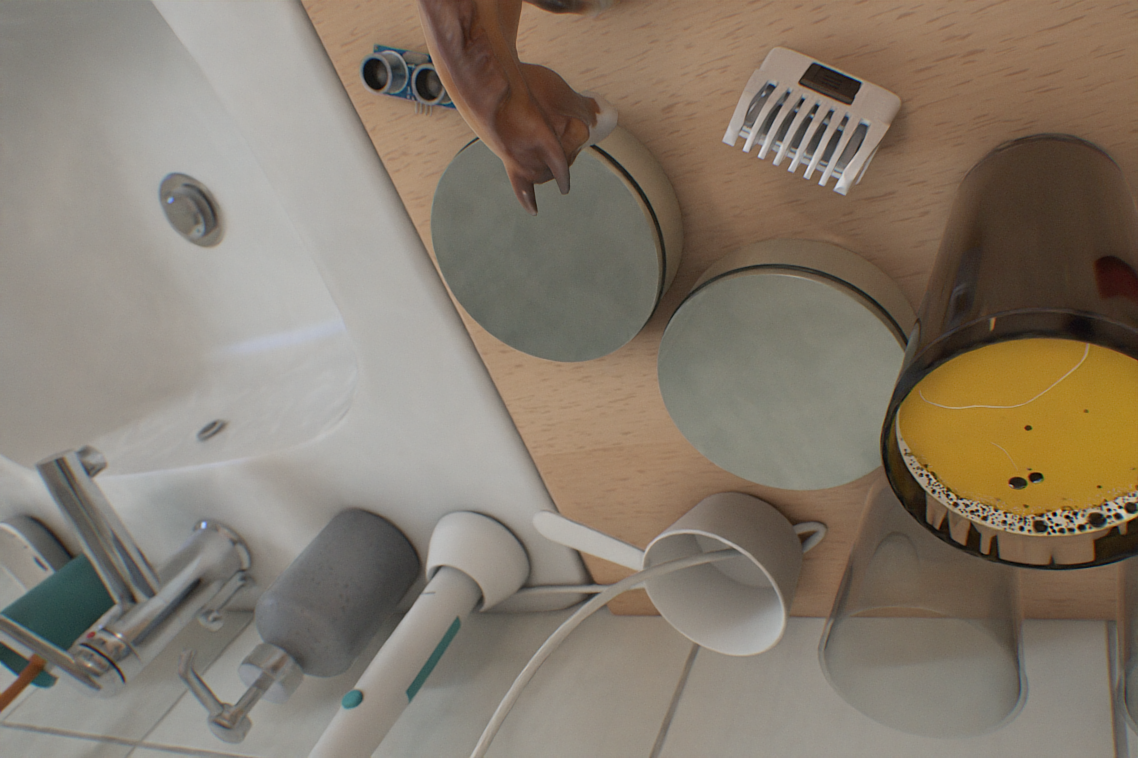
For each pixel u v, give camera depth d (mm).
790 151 302
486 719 504
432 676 557
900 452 227
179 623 611
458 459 510
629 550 437
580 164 336
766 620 434
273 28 396
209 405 721
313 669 523
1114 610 393
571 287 370
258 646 509
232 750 573
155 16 585
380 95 394
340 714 440
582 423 456
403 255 440
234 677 647
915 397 219
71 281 779
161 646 600
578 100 227
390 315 467
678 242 368
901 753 384
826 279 327
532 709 497
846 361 338
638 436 446
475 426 489
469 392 476
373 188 424
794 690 436
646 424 440
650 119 351
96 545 581
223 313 733
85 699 706
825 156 302
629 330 370
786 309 336
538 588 544
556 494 494
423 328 463
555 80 223
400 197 426
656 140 355
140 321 782
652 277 351
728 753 419
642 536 486
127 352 802
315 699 585
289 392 665
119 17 594
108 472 698
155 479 659
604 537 443
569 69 352
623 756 442
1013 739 369
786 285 330
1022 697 384
